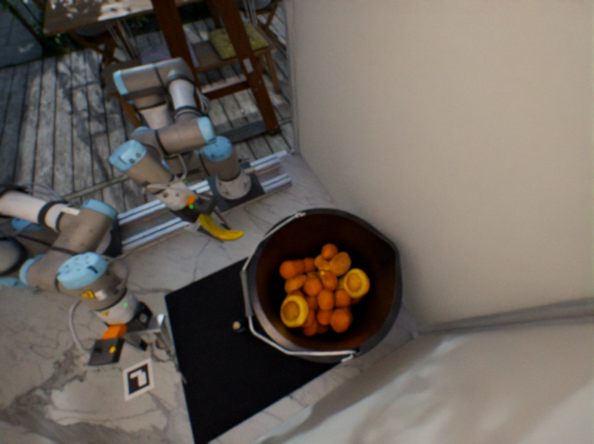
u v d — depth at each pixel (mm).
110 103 2546
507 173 301
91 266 400
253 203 925
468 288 450
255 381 647
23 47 3162
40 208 459
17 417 625
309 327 613
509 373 262
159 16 1249
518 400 215
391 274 528
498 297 395
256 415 614
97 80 2757
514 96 261
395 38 367
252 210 910
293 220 585
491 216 345
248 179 884
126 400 636
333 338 602
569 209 259
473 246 398
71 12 1946
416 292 633
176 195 512
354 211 778
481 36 266
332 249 667
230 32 1445
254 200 921
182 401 632
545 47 224
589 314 269
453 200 395
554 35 215
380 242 562
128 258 830
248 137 2195
